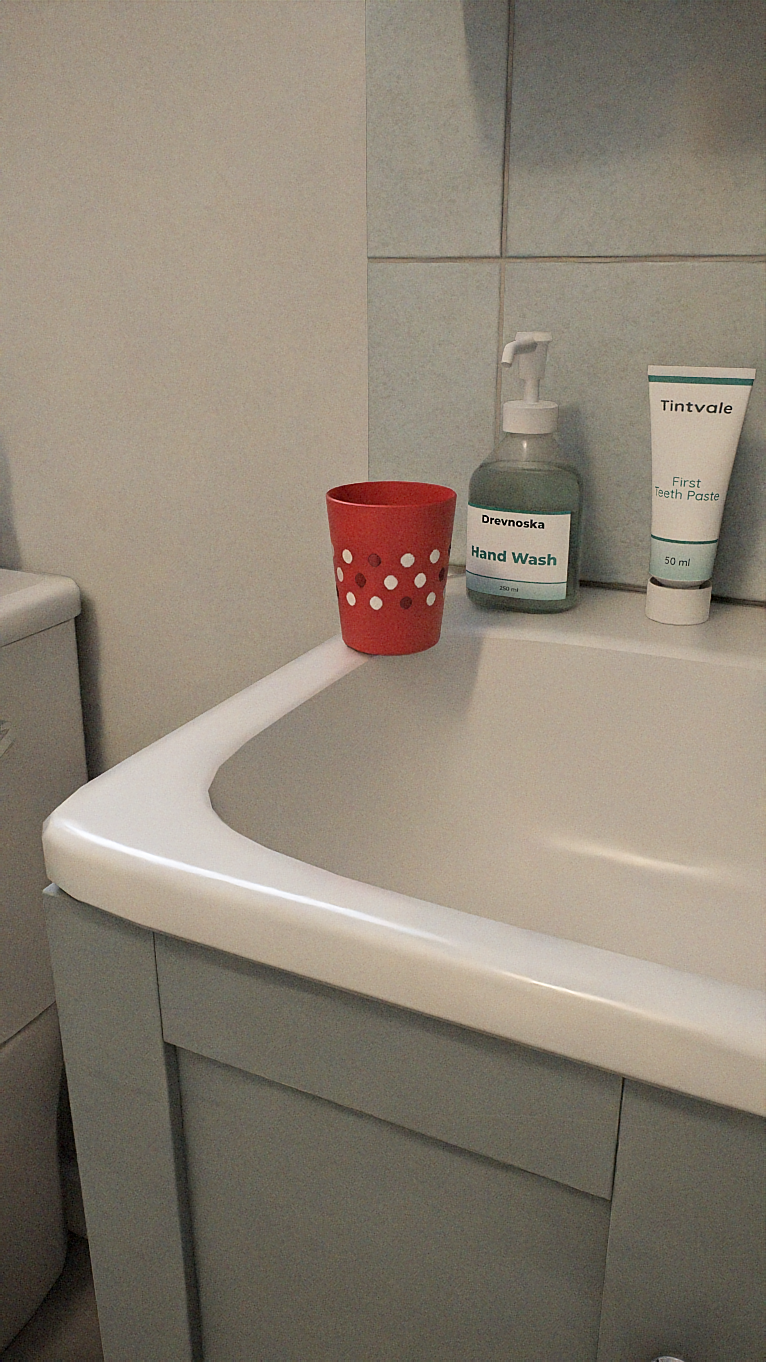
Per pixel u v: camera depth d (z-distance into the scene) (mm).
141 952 421
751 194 617
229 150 757
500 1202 390
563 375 697
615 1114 345
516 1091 360
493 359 714
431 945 346
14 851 910
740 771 611
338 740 580
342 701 584
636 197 644
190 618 908
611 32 622
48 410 903
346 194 730
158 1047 435
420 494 625
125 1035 441
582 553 730
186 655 923
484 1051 361
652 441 640
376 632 596
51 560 956
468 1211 399
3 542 974
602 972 332
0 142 838
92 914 426
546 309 689
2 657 859
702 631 643
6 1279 1097
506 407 648
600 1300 384
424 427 751
